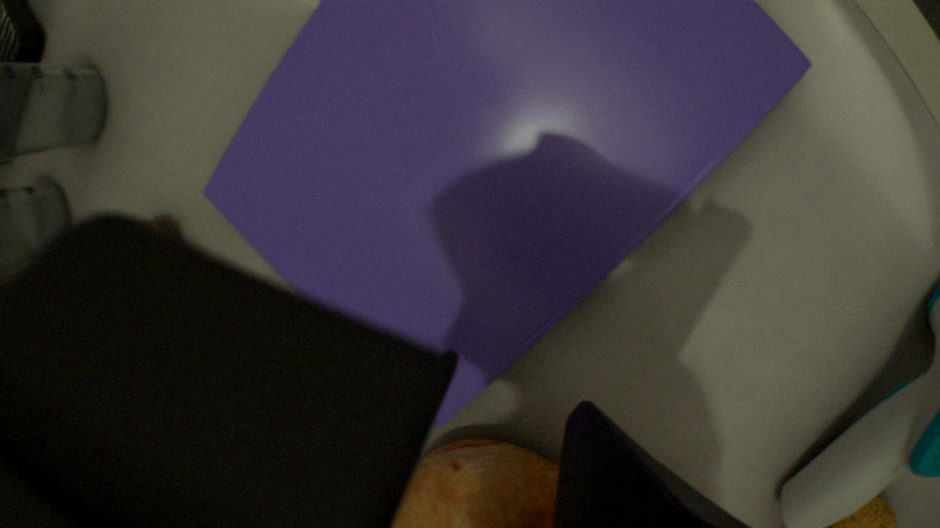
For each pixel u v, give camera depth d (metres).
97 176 0.255
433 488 0.197
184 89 0.224
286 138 0.206
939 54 0.137
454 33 0.179
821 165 0.167
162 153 0.237
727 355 0.196
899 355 0.175
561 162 0.183
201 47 0.216
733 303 0.190
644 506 0.076
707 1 0.154
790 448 0.199
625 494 0.084
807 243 0.176
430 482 0.200
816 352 0.186
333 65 0.193
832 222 0.171
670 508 0.068
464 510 0.185
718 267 0.188
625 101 0.171
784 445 0.199
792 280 0.181
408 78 0.187
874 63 0.149
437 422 0.226
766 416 0.198
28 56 0.232
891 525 0.170
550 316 0.200
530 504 0.185
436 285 0.208
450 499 0.190
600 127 0.176
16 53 0.221
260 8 0.203
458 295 0.206
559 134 0.180
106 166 0.251
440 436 0.240
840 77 0.155
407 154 0.196
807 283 0.180
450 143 0.190
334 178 0.206
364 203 0.206
